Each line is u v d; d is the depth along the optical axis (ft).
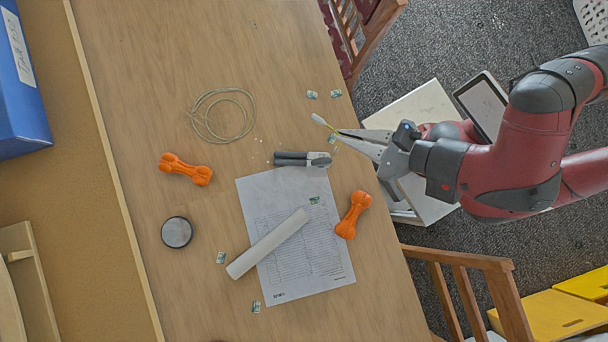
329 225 3.773
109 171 1.485
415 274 6.210
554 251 6.335
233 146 3.820
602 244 6.378
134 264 1.453
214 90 3.850
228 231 3.734
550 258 6.321
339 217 3.789
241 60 3.912
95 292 1.438
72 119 1.500
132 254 1.457
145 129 3.803
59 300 1.430
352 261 3.750
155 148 3.788
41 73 1.513
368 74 6.520
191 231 3.604
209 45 3.915
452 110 4.359
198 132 3.805
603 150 2.446
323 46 3.960
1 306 1.243
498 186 1.683
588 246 6.365
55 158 1.482
